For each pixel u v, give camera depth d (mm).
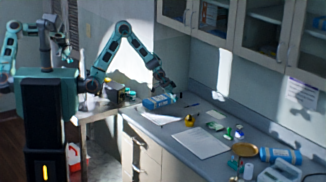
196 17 2513
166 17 2745
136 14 3025
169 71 3115
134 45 2493
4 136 4277
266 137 2665
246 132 2710
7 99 4520
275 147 2562
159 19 2809
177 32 3036
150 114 2814
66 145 2445
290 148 2559
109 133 3763
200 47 3065
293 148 2550
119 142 3646
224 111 2961
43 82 2268
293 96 2491
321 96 2343
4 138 4243
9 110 4566
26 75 2366
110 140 3776
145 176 2850
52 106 2301
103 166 3535
